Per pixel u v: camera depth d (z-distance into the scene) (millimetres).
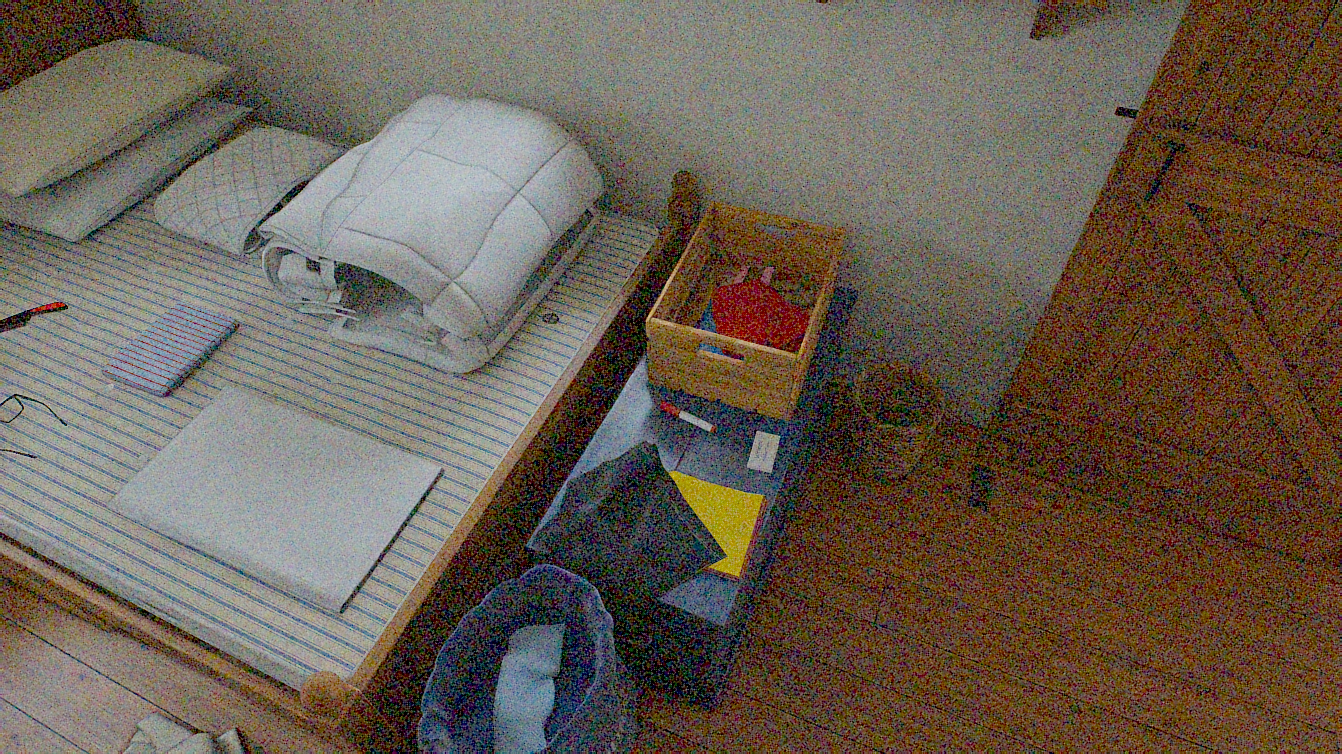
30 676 1814
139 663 1834
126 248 2069
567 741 1199
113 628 1887
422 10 2026
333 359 1788
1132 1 1374
